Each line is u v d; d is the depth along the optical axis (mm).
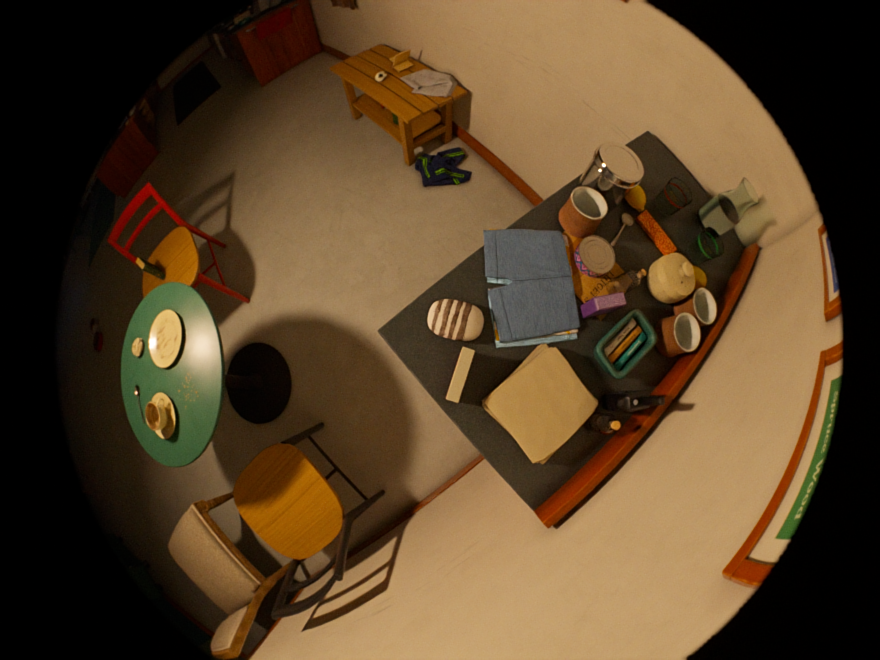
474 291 667
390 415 1536
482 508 918
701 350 589
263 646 633
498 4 688
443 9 867
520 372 610
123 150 1161
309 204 1668
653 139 741
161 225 1661
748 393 379
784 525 112
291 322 1583
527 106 1133
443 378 645
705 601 155
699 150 648
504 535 673
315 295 1602
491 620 405
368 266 1624
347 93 1500
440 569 711
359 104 1591
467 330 623
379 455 1511
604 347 606
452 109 1458
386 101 1266
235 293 1457
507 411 602
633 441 564
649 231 680
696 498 326
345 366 1561
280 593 787
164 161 1750
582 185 660
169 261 1152
